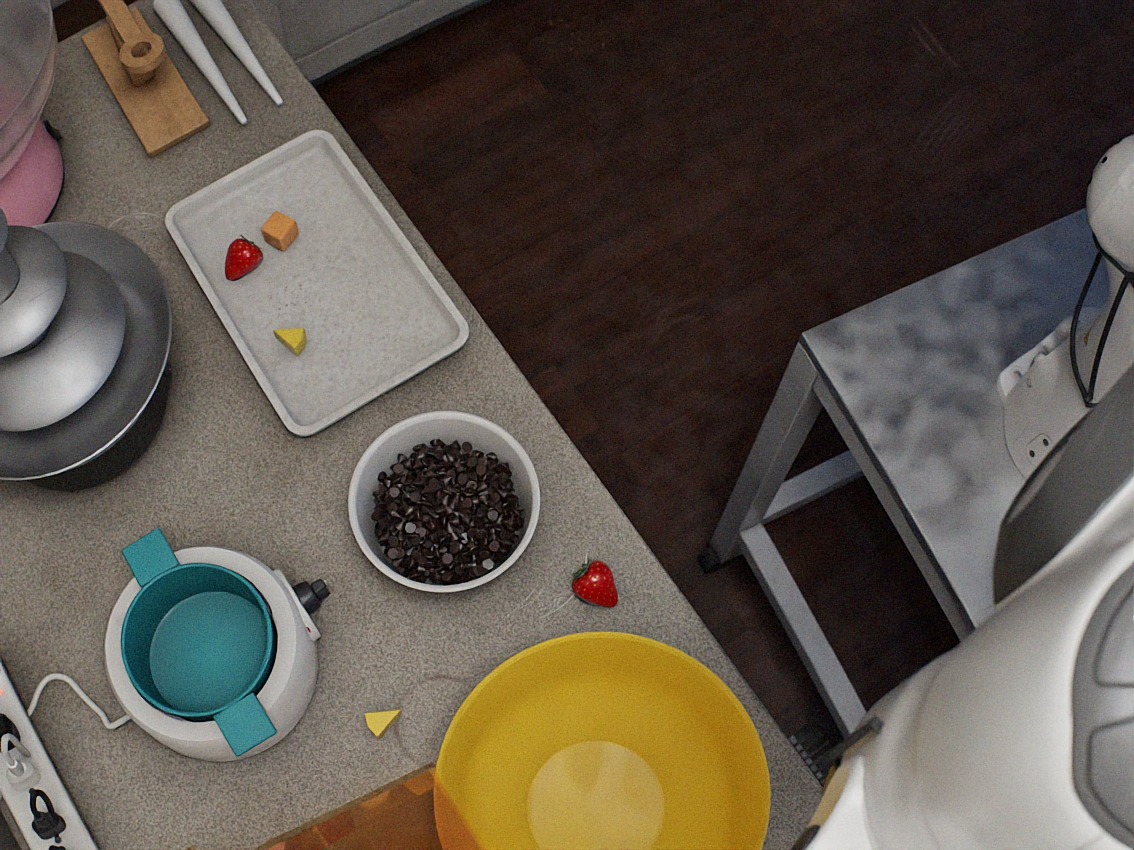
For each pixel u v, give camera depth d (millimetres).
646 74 2166
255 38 1226
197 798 936
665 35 2204
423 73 2150
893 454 1130
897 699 354
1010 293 1202
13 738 836
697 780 936
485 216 2037
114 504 1028
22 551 1007
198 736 876
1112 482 294
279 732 928
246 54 1199
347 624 997
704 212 2056
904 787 328
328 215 1142
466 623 1001
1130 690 232
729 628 1787
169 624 953
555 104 2132
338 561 1017
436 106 2122
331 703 972
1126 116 2195
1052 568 298
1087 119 2184
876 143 2130
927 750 299
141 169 1160
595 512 1042
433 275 1122
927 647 1784
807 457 1894
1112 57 2254
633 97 2144
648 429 1902
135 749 948
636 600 1014
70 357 907
